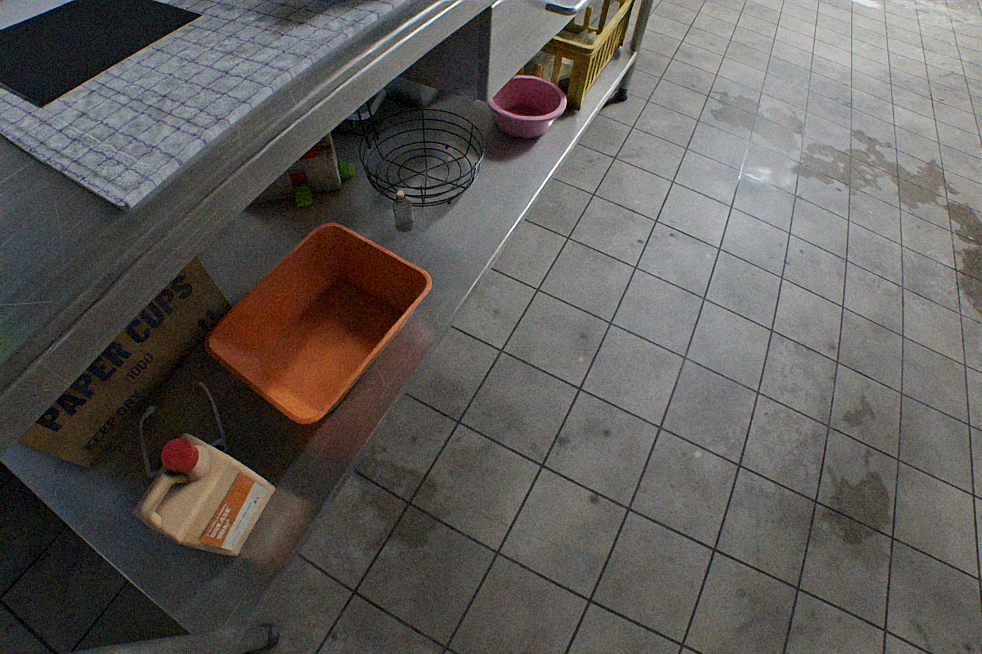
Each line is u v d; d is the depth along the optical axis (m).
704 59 1.920
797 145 1.634
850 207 1.472
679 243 1.336
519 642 0.812
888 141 1.707
